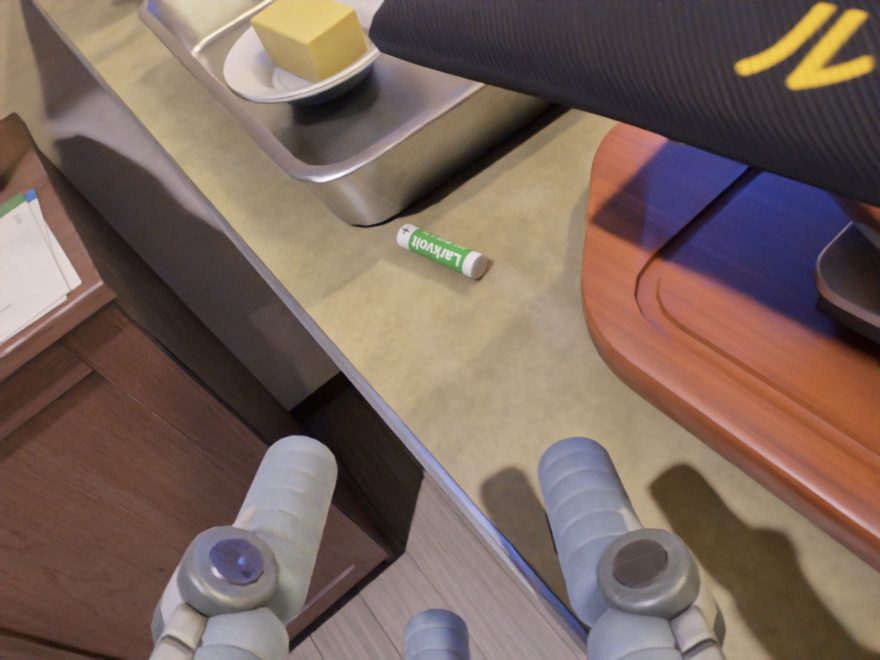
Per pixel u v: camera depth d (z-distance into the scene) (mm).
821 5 80
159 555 804
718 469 191
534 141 300
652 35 88
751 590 171
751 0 84
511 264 260
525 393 225
